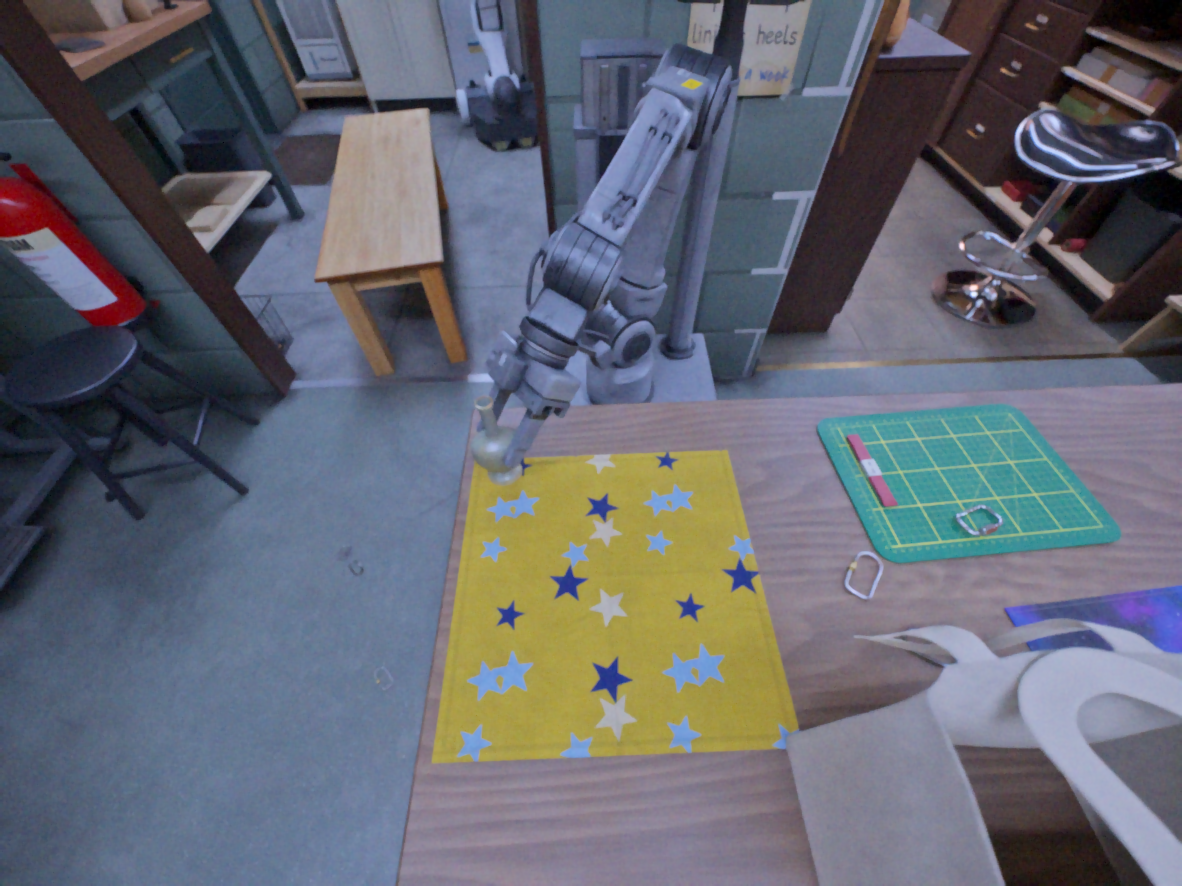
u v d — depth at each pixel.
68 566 1.368
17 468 1.584
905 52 1.206
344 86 3.405
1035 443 0.627
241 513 1.464
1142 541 0.545
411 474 1.540
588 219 0.473
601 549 0.549
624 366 0.919
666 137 0.503
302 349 1.920
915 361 1.811
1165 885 0.198
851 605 0.507
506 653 0.483
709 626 0.495
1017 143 1.630
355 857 0.970
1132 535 0.550
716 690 0.459
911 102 1.282
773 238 1.329
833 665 0.472
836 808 0.344
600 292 0.494
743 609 0.505
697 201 0.826
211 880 0.953
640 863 0.385
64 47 1.488
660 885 0.377
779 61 0.996
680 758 0.427
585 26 0.947
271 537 1.413
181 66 1.822
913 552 0.538
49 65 1.013
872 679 0.463
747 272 1.415
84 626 1.264
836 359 1.828
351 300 1.549
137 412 1.232
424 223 1.630
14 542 1.294
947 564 0.533
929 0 3.345
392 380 1.801
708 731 0.438
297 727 1.113
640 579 0.527
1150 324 1.734
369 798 1.029
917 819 0.262
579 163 0.812
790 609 0.506
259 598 1.301
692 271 0.933
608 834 0.396
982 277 2.096
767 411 0.674
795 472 0.611
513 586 0.525
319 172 2.892
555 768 0.425
